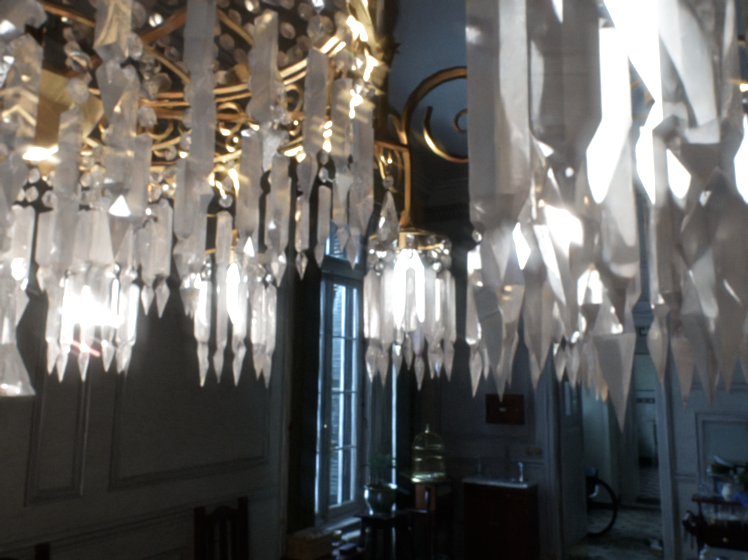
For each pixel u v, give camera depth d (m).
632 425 10.127
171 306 3.904
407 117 0.614
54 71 0.426
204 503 3.993
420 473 5.455
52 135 0.443
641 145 0.342
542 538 6.069
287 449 4.372
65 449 3.235
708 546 5.094
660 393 5.708
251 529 4.385
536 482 6.046
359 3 0.384
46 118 0.430
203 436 4.059
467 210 6.913
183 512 3.853
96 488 3.373
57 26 3.331
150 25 3.707
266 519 4.526
